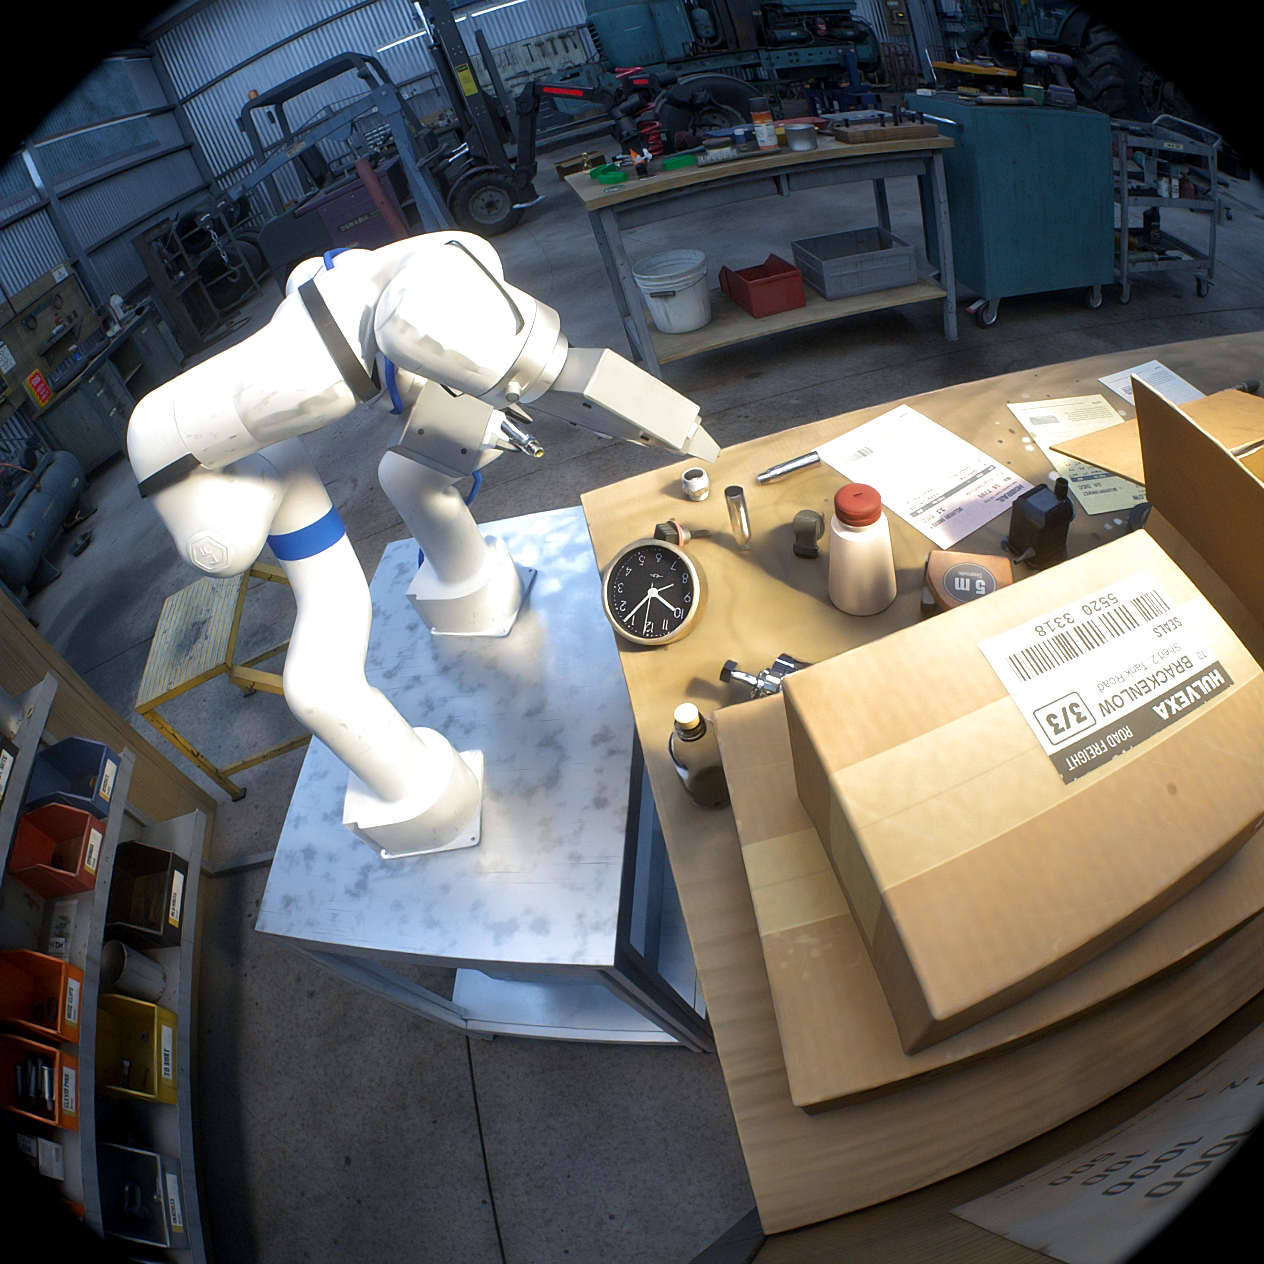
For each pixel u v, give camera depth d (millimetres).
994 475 666
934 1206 241
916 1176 313
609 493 803
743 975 437
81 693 1398
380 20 6360
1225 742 196
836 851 278
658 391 437
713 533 715
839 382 2361
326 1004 1374
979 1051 243
